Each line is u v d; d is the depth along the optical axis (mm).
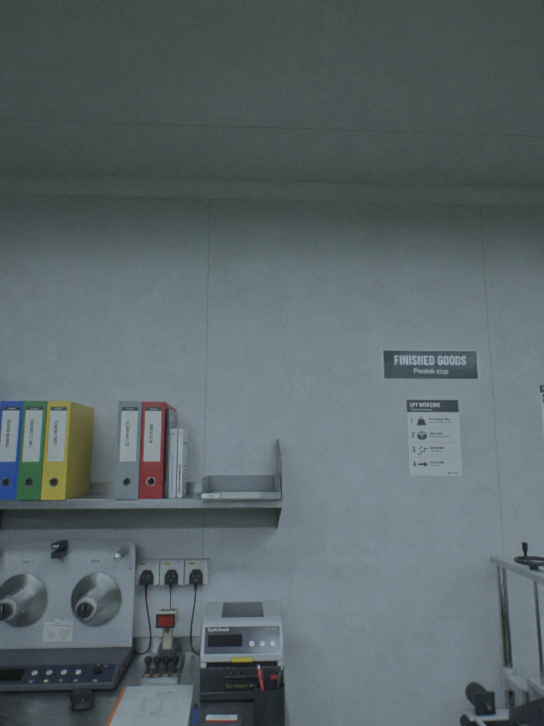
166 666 1694
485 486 2118
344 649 1991
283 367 2153
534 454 2150
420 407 2154
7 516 2003
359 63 1558
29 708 1497
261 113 1784
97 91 1676
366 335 2193
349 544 2054
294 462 2093
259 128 1866
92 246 2193
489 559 2073
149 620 1926
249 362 2149
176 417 2033
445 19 1401
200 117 1805
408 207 2297
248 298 2192
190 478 2062
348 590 2026
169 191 2243
